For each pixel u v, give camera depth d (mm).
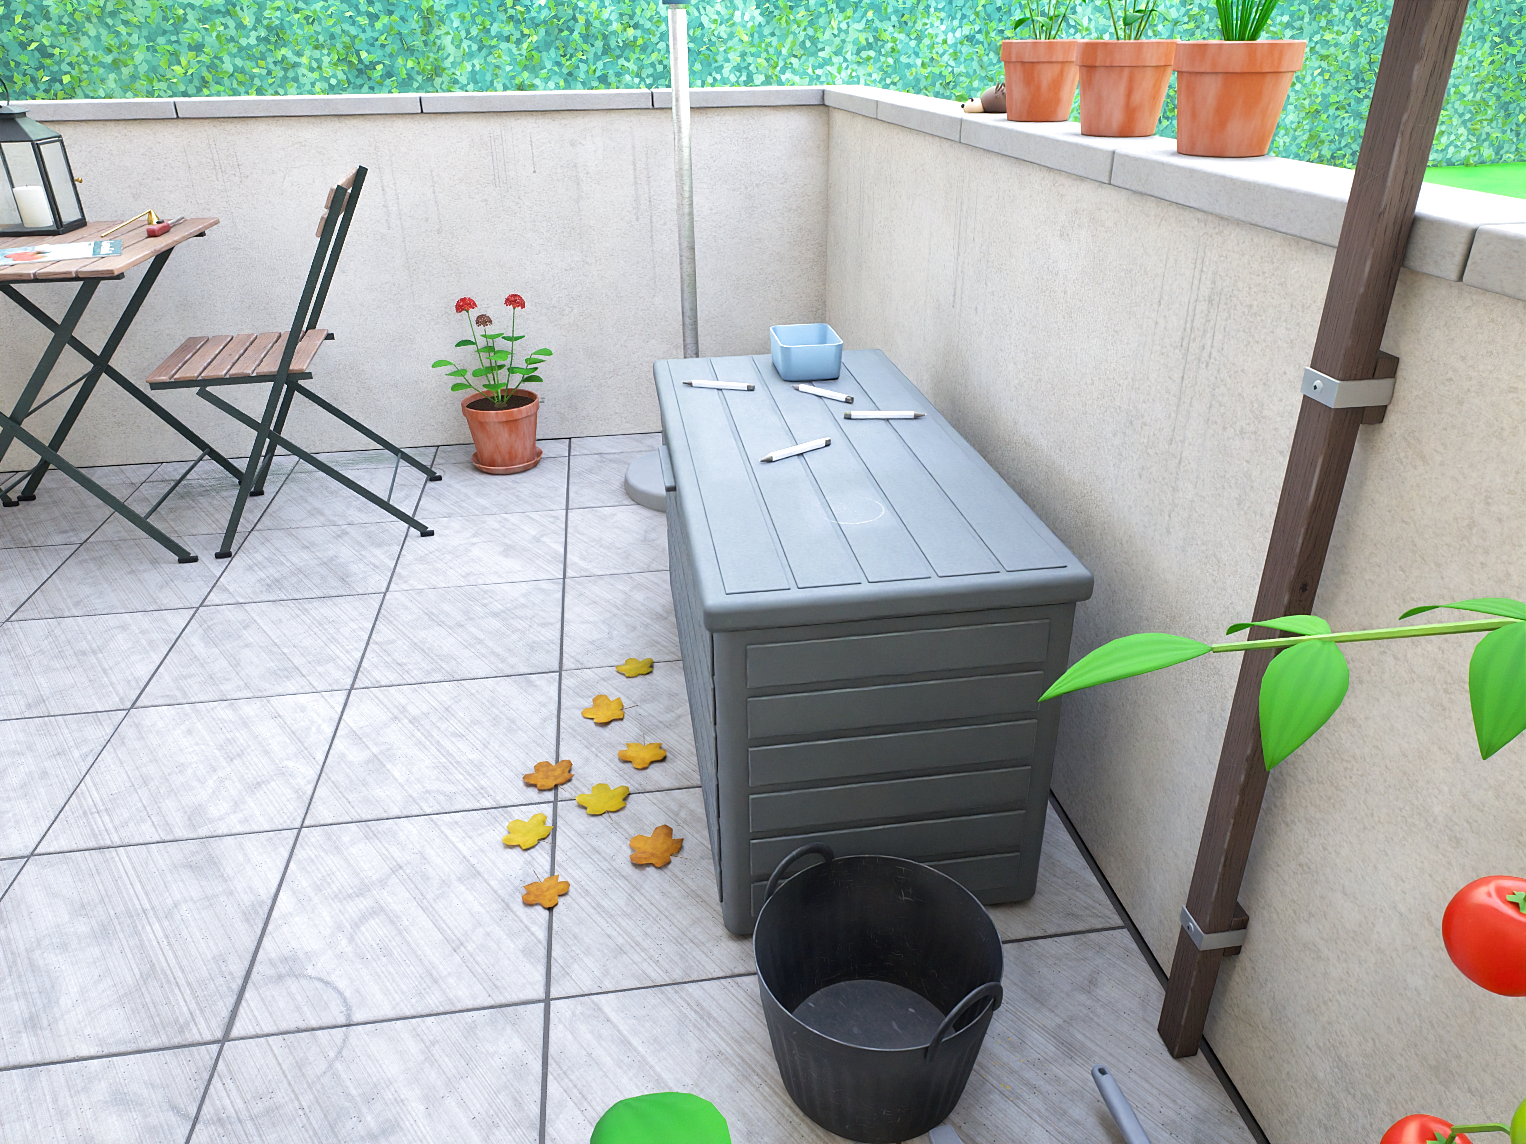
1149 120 1461
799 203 3099
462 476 3036
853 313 2888
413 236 2981
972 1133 1205
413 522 2647
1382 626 947
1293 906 1110
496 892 1554
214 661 2143
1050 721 1367
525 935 1479
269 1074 1284
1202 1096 1244
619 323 3177
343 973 1422
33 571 2520
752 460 1606
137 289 2710
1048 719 1365
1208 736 1251
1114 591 1464
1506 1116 849
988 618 1280
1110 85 1436
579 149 2945
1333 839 1037
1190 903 1216
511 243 3029
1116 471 1431
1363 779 987
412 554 2579
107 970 1430
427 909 1525
